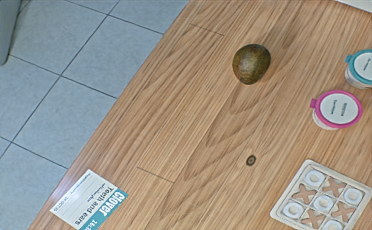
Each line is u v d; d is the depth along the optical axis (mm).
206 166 841
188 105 885
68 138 1803
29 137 1813
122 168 848
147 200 824
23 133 1820
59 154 1781
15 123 1838
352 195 805
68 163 1767
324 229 783
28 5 2043
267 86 891
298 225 788
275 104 877
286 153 842
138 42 1940
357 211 790
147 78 910
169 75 910
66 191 837
